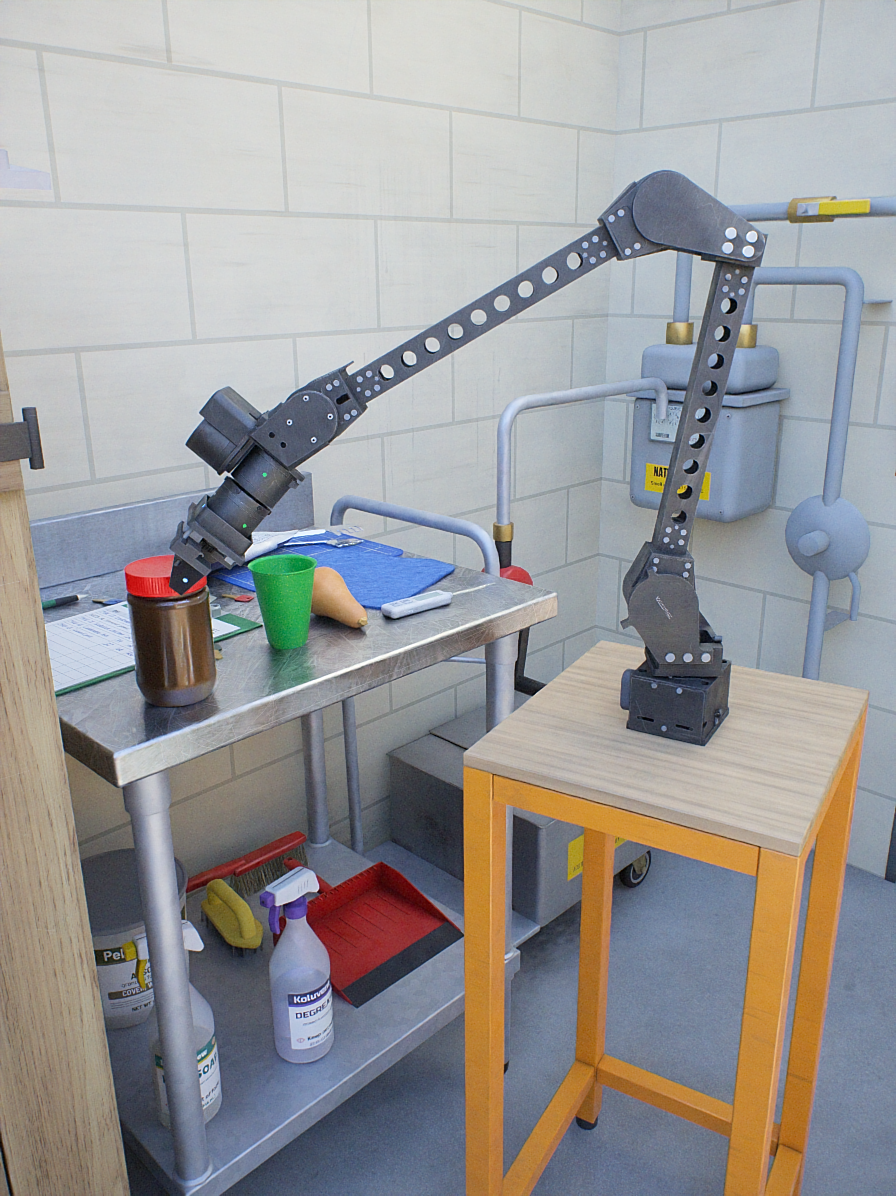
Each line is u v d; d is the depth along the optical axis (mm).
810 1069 1345
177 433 1633
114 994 1448
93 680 1129
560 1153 1551
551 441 2349
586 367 2384
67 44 1379
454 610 1358
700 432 1002
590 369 2397
